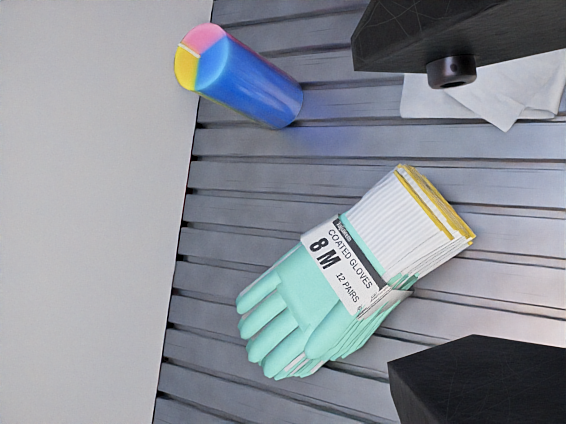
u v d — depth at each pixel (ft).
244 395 2.097
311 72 2.127
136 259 2.174
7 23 1.659
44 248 1.823
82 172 1.928
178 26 2.275
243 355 2.123
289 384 2.003
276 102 1.998
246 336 1.836
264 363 1.783
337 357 1.771
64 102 1.846
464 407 0.167
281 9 2.243
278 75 1.982
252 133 2.239
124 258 2.121
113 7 1.988
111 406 2.121
